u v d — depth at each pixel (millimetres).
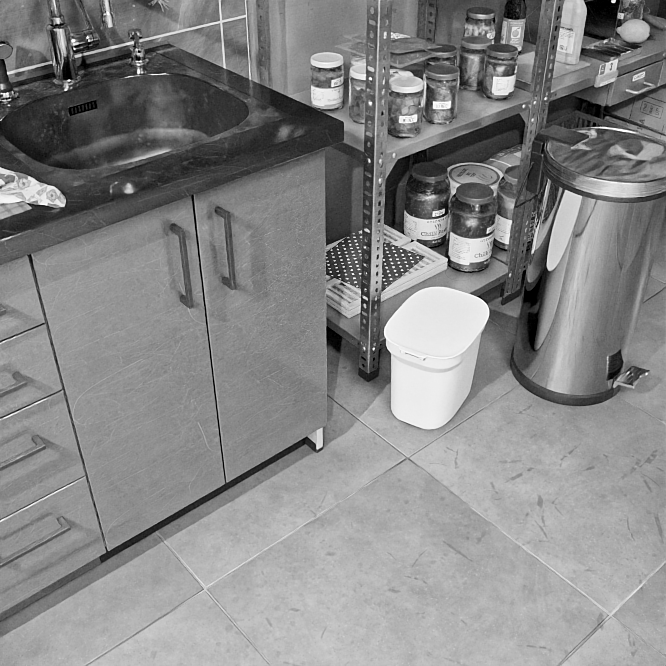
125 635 1643
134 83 1729
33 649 1615
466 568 1774
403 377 2057
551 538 1837
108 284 1376
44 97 1625
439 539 1838
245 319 1632
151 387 1550
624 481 1973
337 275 2419
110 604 1702
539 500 1928
